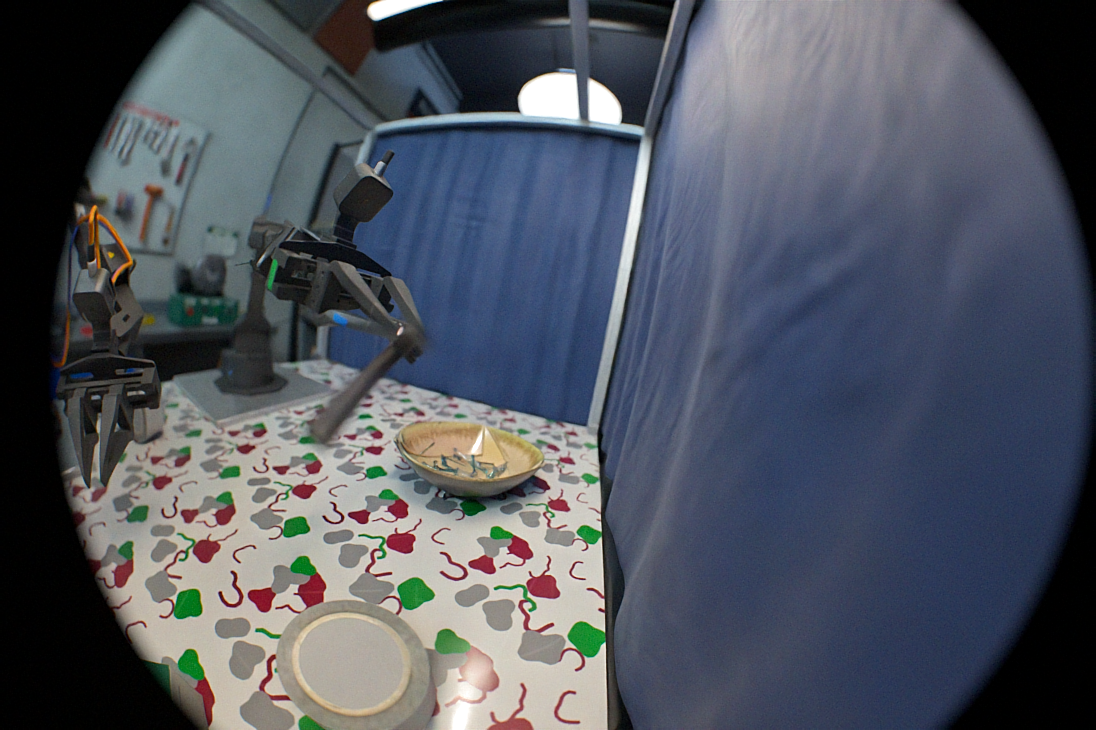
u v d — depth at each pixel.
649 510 0.293
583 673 0.168
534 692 0.143
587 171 0.813
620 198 0.822
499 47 2.122
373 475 0.387
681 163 0.363
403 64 1.824
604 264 0.846
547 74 1.637
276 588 0.136
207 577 0.085
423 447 0.461
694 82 0.323
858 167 0.069
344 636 0.110
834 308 0.089
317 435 0.061
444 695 0.120
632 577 0.262
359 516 0.291
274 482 0.266
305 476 0.313
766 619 0.077
